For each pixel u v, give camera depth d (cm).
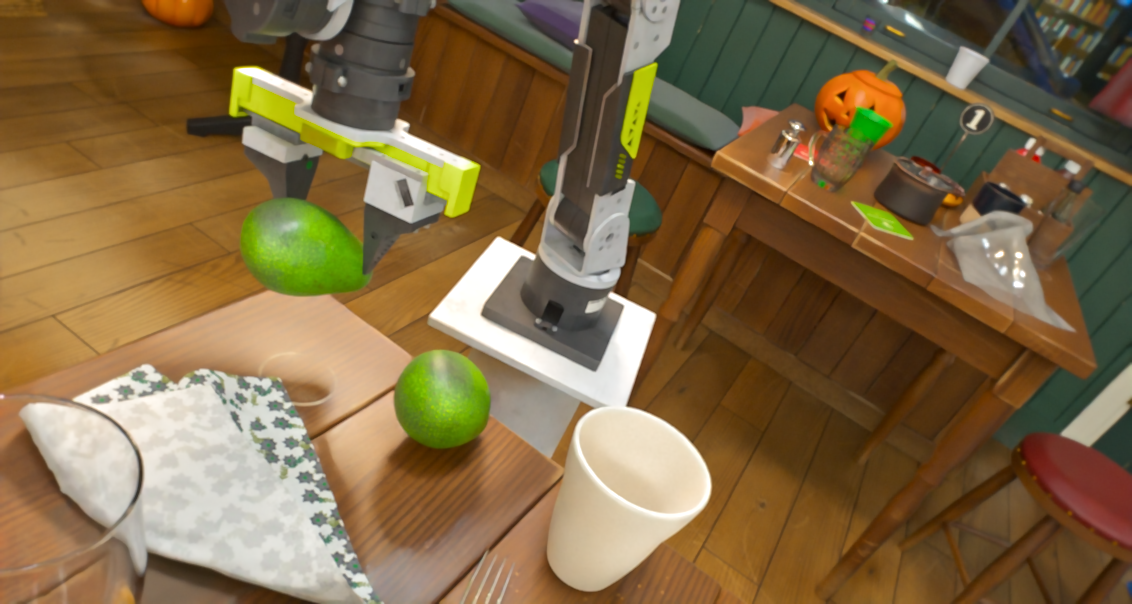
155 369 53.2
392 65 49.3
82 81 225.0
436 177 50.6
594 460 52.4
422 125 268.8
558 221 83.5
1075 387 241.3
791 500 191.6
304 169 56.1
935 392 219.6
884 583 179.7
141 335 156.4
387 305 194.2
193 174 208.3
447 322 84.1
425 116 267.7
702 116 237.9
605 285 86.3
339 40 48.0
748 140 152.9
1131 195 218.0
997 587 192.2
